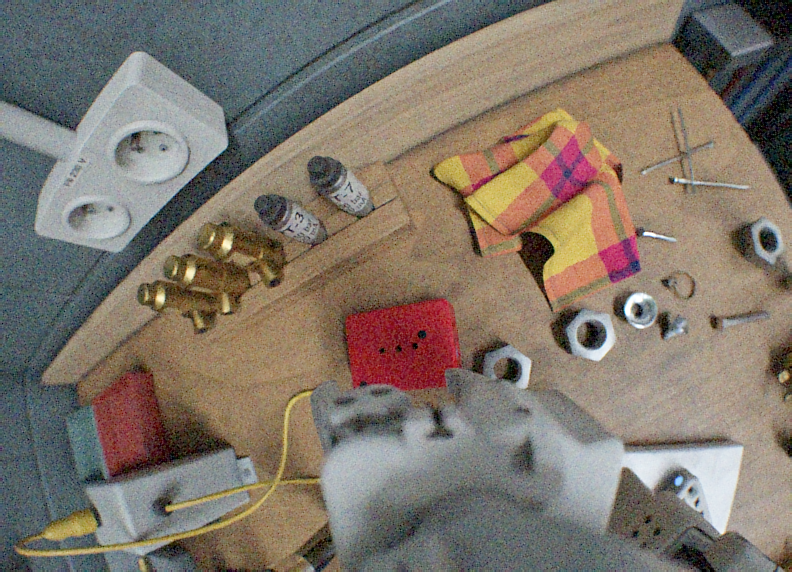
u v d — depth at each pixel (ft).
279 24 0.458
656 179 0.583
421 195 0.808
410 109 0.679
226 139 0.563
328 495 0.187
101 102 0.399
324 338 0.871
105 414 1.253
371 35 0.542
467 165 0.696
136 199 0.589
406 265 0.804
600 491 0.175
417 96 0.644
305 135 0.686
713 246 0.519
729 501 0.398
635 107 0.606
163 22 0.363
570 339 0.594
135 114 0.414
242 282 0.819
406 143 0.796
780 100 1.119
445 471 0.179
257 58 0.510
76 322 1.105
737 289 0.486
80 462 1.344
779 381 0.395
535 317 0.675
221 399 1.002
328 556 0.591
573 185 0.636
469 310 0.734
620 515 0.361
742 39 0.448
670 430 0.524
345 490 0.185
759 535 0.363
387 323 0.707
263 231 0.955
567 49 0.582
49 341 1.129
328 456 0.189
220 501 0.809
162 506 0.619
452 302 0.751
